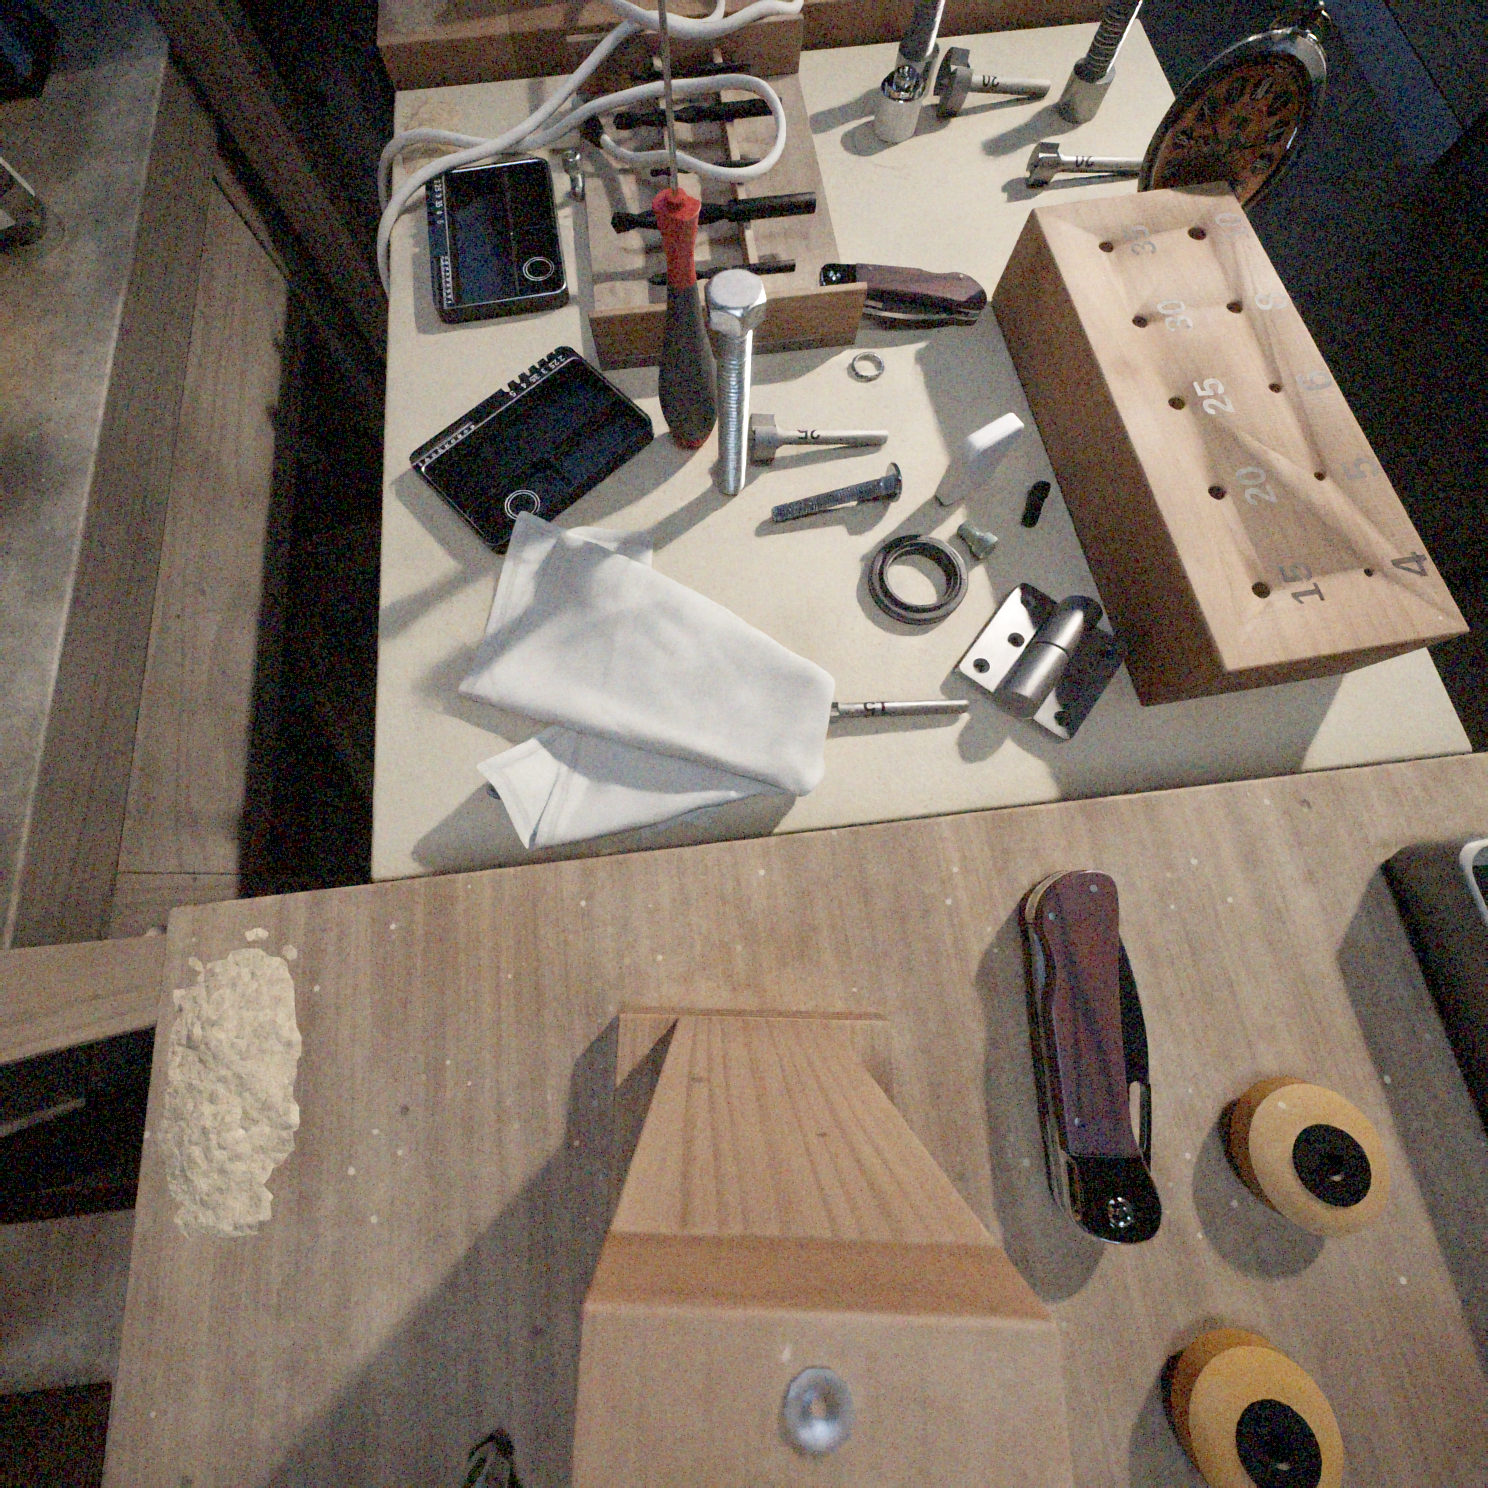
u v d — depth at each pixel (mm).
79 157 351
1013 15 409
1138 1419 154
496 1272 165
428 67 401
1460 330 1354
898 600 293
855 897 189
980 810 276
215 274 410
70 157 351
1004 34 411
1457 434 1284
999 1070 175
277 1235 168
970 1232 67
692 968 184
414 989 184
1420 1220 164
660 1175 78
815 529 314
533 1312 162
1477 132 1398
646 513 318
